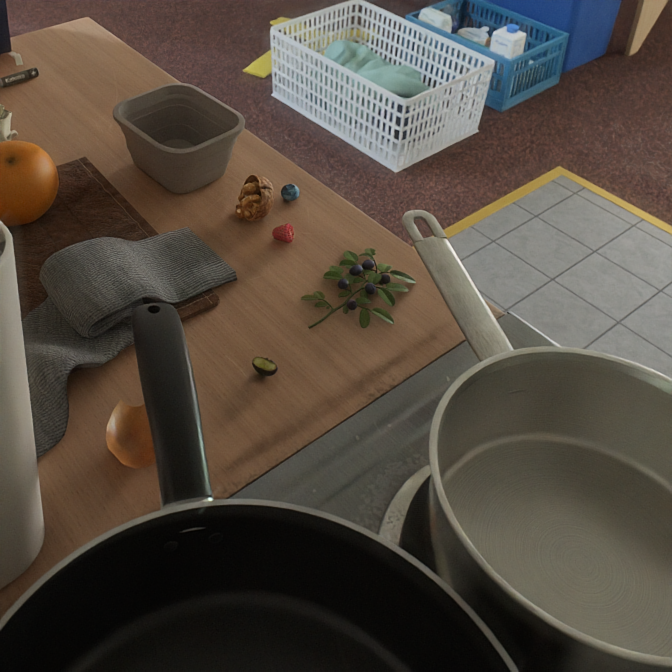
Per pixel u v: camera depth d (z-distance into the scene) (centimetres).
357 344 62.0
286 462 53.0
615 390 49.3
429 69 264.6
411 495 50.7
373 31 310.7
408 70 259.3
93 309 59.6
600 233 214.9
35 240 70.8
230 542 43.1
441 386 58.3
